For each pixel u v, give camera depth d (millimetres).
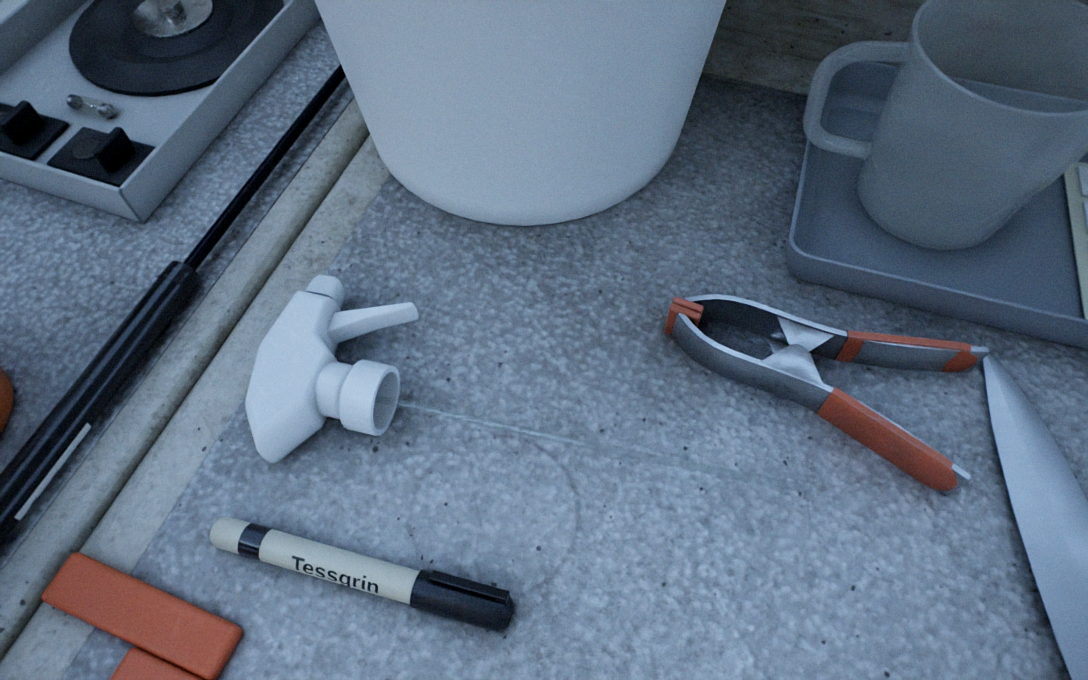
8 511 323
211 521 335
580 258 414
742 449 350
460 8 291
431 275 409
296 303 364
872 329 386
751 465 346
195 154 455
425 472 347
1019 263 406
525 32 299
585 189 403
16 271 413
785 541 326
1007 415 353
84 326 392
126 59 494
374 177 452
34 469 332
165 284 384
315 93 491
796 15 489
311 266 416
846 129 466
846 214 427
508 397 368
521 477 345
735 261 411
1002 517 330
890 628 306
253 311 401
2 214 437
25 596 320
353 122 477
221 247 421
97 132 464
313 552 314
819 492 338
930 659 299
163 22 510
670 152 444
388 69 340
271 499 340
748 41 512
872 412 336
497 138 358
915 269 405
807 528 329
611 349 382
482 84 326
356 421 337
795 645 303
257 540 317
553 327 389
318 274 413
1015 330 378
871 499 336
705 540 327
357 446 354
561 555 325
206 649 299
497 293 402
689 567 321
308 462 350
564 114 345
